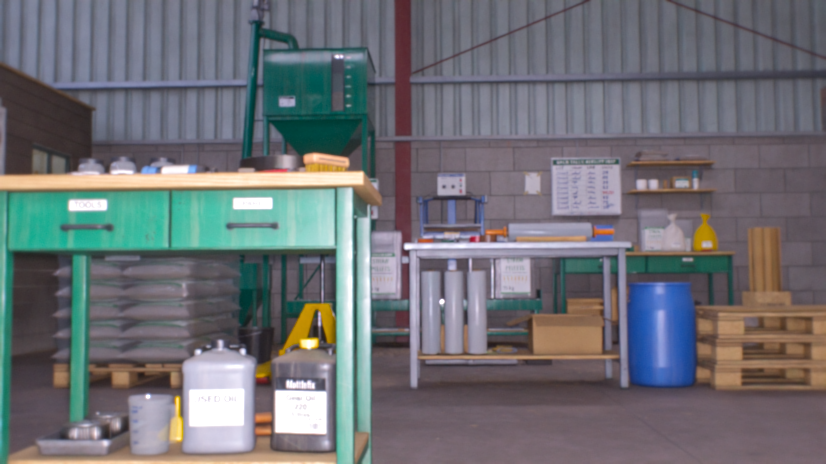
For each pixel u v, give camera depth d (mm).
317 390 2092
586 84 8898
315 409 2090
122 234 2003
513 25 8971
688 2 8869
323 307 6003
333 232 1981
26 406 4174
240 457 2045
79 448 2069
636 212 8459
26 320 7352
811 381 4611
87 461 2014
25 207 2017
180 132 9048
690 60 8830
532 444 3133
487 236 4804
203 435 2081
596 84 8858
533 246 4741
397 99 8637
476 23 8990
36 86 7569
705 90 8810
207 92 9036
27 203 2017
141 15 9121
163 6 9137
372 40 8992
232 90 9025
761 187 8420
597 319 4796
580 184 8453
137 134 9041
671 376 4729
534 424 3568
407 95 8635
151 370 4853
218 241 1991
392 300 7663
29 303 7408
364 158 7543
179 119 9046
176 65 9069
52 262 7849
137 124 9048
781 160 8428
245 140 7999
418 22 9018
